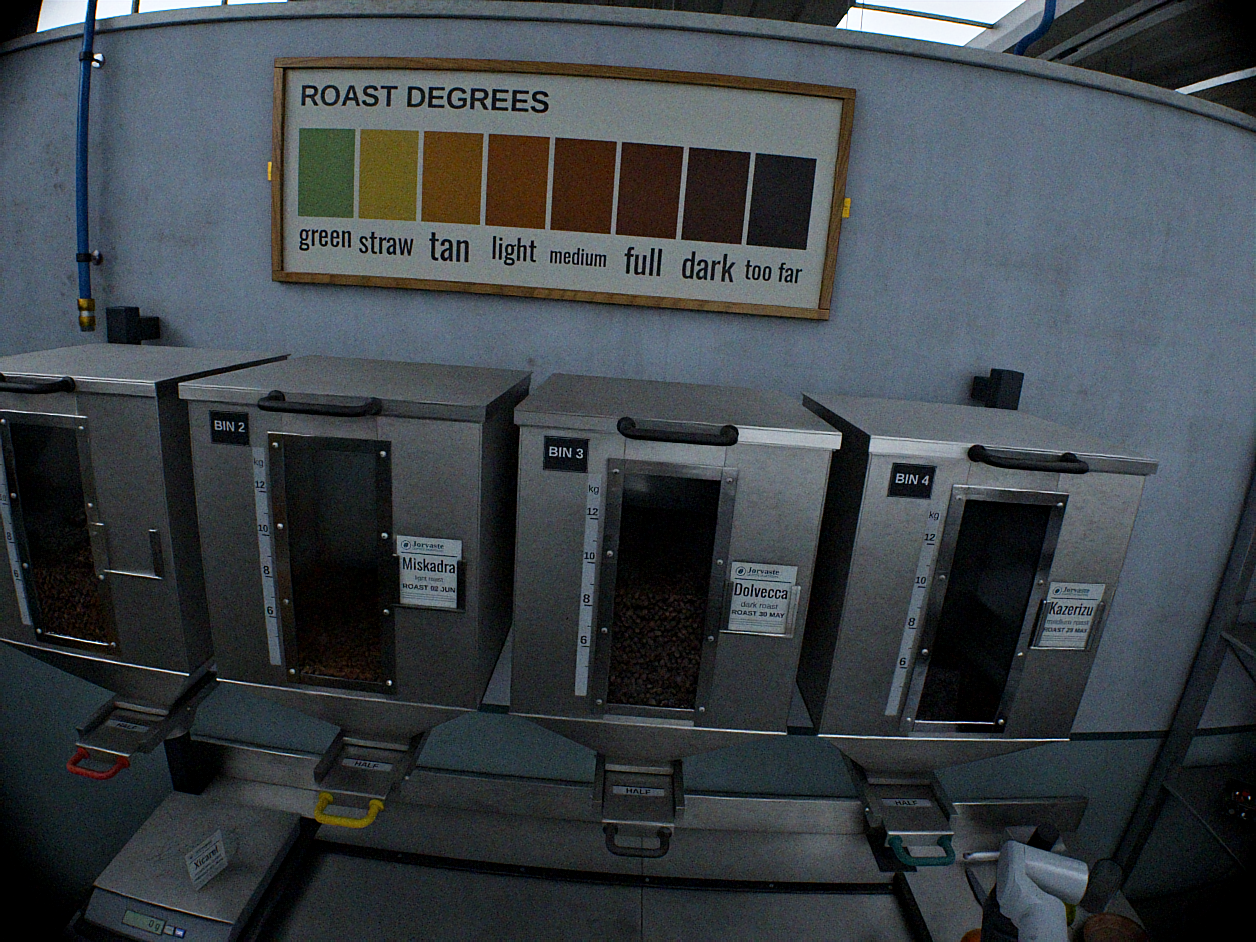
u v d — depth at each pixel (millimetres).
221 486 723
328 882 1116
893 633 751
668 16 987
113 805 1402
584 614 751
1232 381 1115
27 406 705
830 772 1324
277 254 1076
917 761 870
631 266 1082
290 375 786
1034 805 1319
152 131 1046
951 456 691
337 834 1230
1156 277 1075
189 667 784
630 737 832
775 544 727
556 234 1072
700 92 1016
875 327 1109
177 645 775
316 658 796
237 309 1119
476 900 1121
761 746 1310
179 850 1038
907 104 1021
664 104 1021
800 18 4061
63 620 776
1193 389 1120
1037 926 752
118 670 811
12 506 733
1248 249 1055
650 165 1044
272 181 1048
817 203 1053
